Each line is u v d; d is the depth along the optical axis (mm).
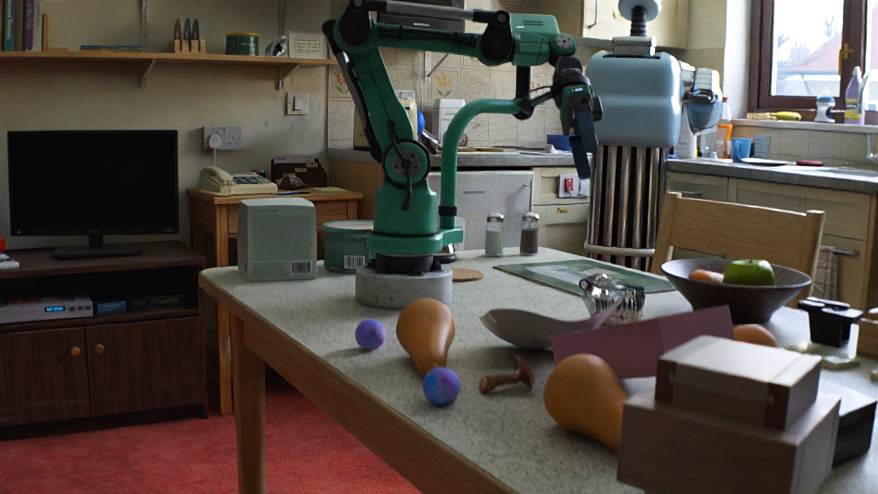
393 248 1175
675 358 544
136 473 2272
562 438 711
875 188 2284
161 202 2666
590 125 1086
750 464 489
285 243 1352
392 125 1170
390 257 1195
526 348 957
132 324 2536
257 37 2880
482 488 641
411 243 1173
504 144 3634
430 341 878
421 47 1165
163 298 2669
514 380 831
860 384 858
